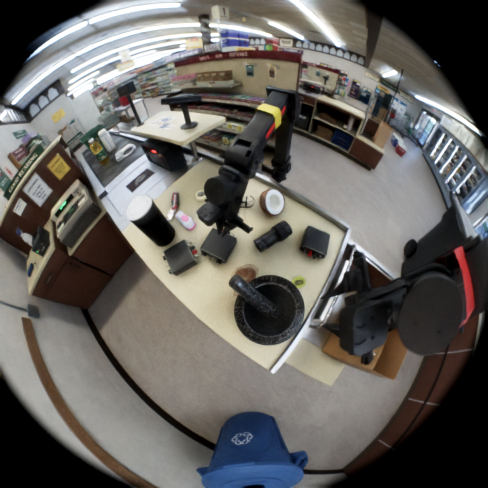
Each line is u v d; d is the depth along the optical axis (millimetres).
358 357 356
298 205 624
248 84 1266
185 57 3566
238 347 402
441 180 1664
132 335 1128
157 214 461
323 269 492
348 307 112
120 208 699
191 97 485
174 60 3737
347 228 533
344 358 424
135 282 1378
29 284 503
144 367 982
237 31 2042
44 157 531
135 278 1398
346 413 561
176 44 5377
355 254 174
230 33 2028
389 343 352
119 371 876
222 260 497
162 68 4267
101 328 1138
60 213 770
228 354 1053
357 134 1634
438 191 1781
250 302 353
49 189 704
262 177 676
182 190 708
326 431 492
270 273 504
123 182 804
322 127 2057
